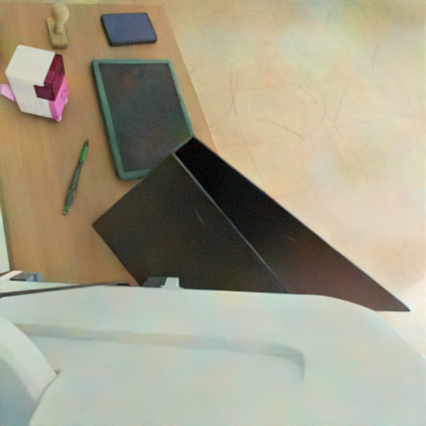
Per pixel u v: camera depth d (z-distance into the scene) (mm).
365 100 2195
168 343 78
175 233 362
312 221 1709
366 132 2087
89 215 572
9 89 550
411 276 1797
